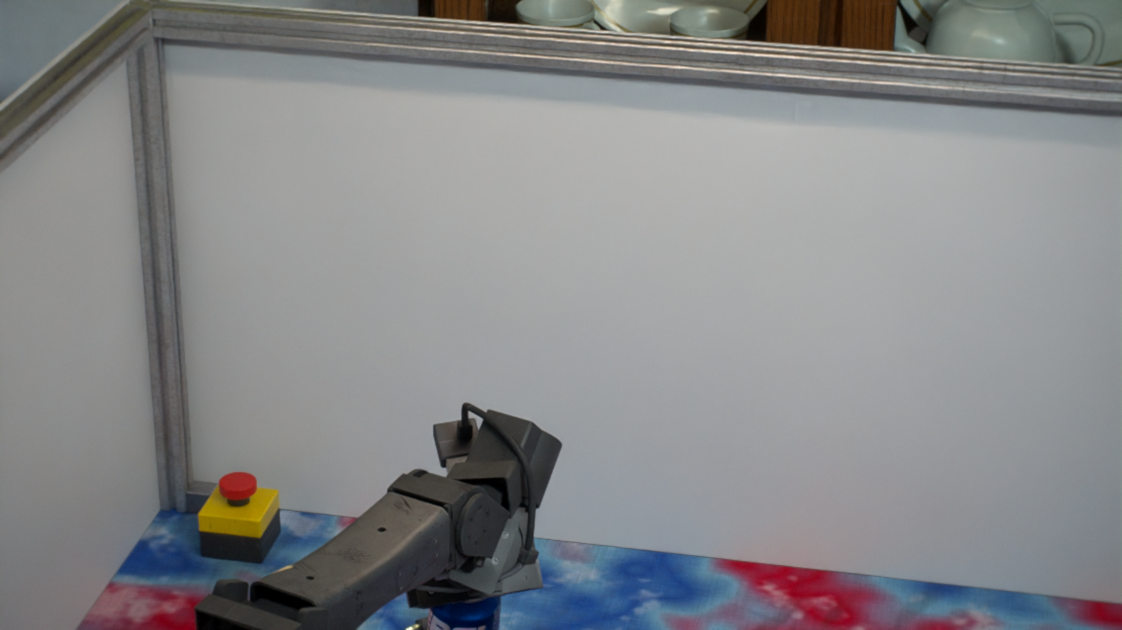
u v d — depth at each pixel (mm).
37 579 2269
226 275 2487
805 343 2387
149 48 2359
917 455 2416
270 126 2403
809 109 2280
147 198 2434
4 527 2180
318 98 2379
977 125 2254
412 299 2455
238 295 2494
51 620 2314
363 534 1740
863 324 2366
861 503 2452
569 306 2422
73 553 2355
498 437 1877
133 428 2489
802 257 2348
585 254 2394
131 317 2452
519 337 2449
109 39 2256
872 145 2283
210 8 2348
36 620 2277
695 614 2417
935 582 2475
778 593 2454
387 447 2538
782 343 2392
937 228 2306
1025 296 2318
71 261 2278
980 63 2217
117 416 2439
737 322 2392
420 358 2483
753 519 2486
